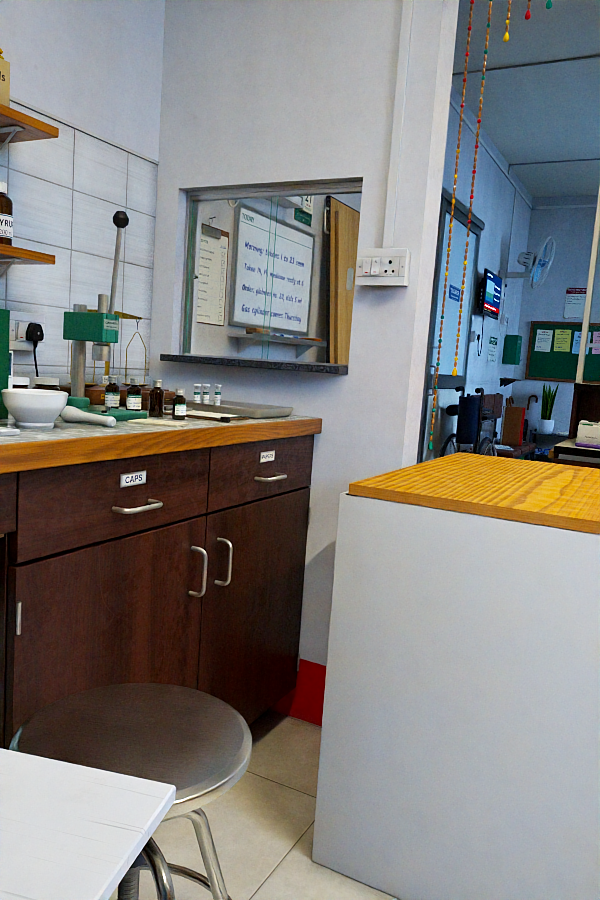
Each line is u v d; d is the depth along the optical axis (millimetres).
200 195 2064
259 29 1883
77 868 385
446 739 1270
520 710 1202
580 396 3099
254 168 1923
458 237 4716
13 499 1030
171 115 2036
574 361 6822
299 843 1480
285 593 1855
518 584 1187
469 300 5152
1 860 387
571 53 3819
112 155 1907
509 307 6577
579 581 1140
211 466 1476
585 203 6682
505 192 5897
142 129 1996
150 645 1364
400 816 1325
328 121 1812
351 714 1358
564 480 1559
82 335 1433
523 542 1178
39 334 1680
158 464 1319
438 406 4771
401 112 1708
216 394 1886
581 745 1159
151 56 1993
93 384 1766
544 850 1201
